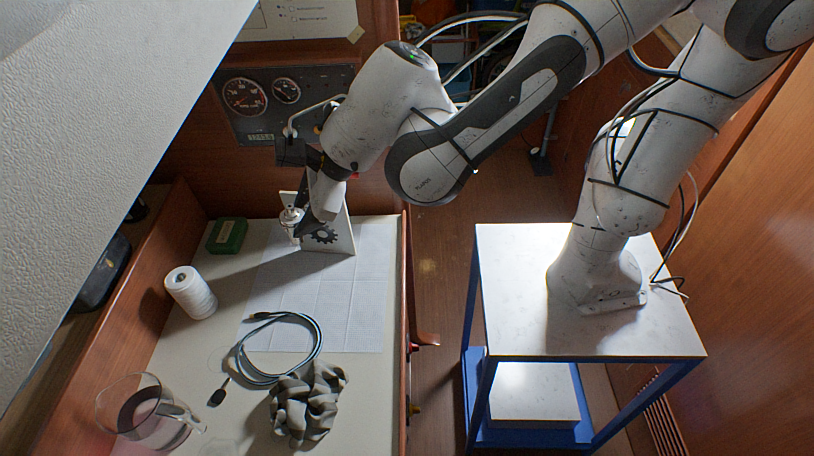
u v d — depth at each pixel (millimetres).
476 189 2455
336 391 840
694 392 1152
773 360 887
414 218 2323
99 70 160
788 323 847
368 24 798
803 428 821
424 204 515
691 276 1149
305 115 907
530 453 1528
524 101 444
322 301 983
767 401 906
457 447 1551
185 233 1052
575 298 916
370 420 803
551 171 2503
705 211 1085
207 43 246
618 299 932
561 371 1468
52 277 135
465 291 1996
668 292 950
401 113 538
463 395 1675
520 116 453
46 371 747
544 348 875
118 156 168
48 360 761
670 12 431
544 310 934
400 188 500
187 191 1067
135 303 862
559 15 430
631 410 1125
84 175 150
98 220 156
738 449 994
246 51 838
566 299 936
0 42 121
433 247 2181
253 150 1027
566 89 440
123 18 174
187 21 224
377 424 798
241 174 1086
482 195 2419
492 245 1062
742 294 967
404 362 859
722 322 1035
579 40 428
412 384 1713
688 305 1166
